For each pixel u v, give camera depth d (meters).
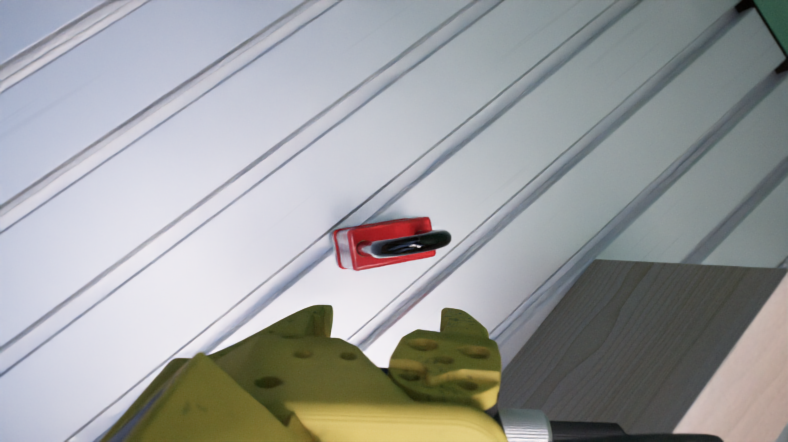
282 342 0.103
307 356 0.101
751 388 0.207
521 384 0.292
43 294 0.259
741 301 0.220
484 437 0.082
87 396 0.262
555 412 0.254
